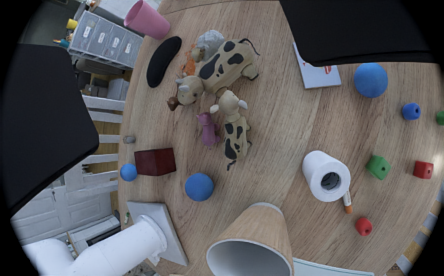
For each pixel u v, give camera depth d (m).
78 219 1.425
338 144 0.166
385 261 0.106
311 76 0.170
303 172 0.172
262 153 0.213
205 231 0.264
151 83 0.294
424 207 0.081
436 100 0.071
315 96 0.176
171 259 0.303
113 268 0.166
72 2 1.557
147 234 0.279
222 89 0.191
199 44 0.195
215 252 0.147
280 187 0.203
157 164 0.241
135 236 0.255
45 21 1.331
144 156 0.251
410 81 0.099
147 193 0.335
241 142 0.169
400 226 0.105
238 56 0.152
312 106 0.179
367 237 0.135
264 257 0.164
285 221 0.183
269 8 0.190
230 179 0.236
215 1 0.232
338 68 0.157
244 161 0.225
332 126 0.169
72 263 0.114
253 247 0.189
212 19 0.237
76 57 2.658
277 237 0.120
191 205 0.274
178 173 0.283
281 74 0.195
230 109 0.150
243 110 0.222
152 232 0.292
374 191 0.138
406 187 0.109
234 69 0.164
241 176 0.228
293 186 0.195
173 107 0.218
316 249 0.175
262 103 0.209
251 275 0.138
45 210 0.904
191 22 0.258
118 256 0.191
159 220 0.302
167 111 0.288
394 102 0.120
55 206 1.059
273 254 0.161
